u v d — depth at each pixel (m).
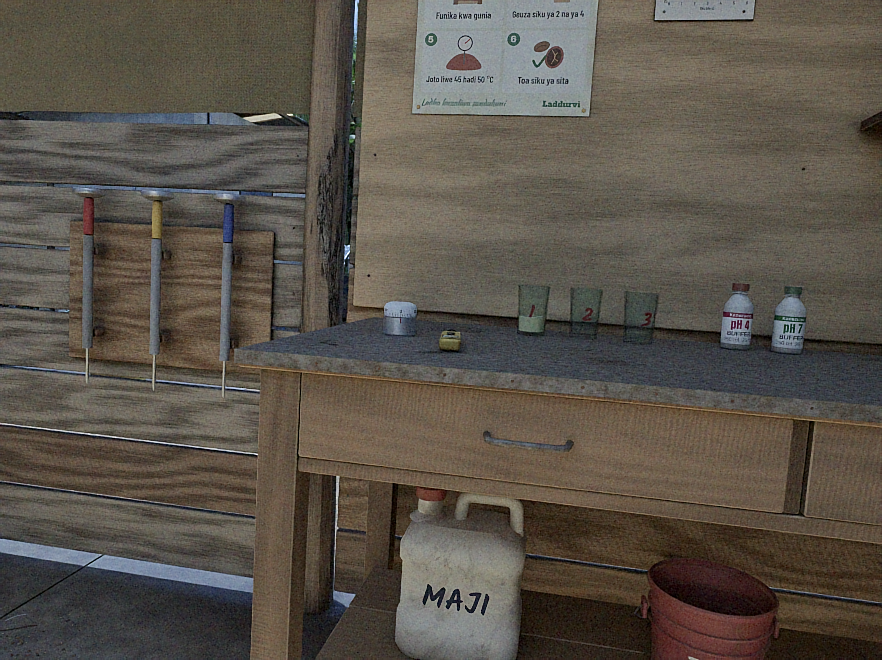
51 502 1.874
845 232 1.417
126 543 1.838
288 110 1.661
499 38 1.517
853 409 0.769
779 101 1.421
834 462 0.793
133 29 1.719
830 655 1.307
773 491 0.809
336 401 0.907
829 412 0.774
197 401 1.761
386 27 1.568
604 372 0.900
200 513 1.788
